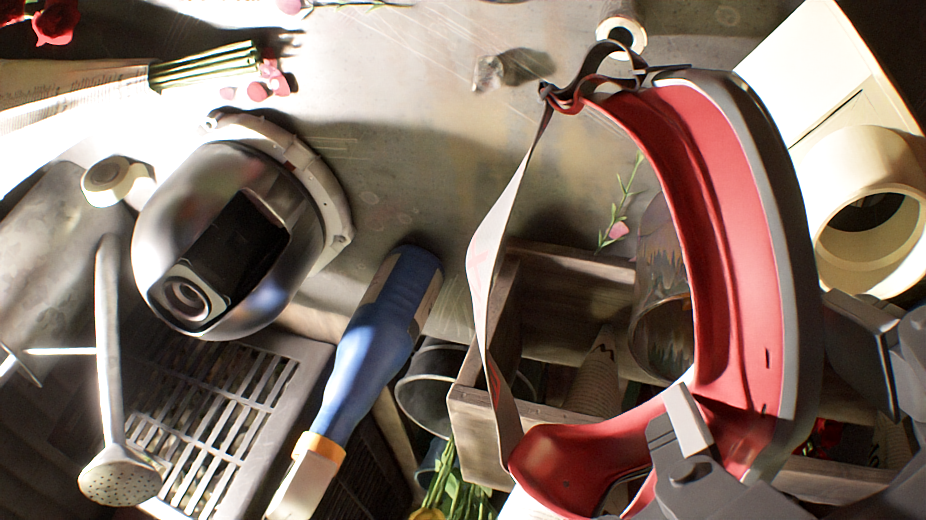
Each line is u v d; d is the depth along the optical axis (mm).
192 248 361
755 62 195
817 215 144
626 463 198
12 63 347
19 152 368
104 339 444
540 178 330
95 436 619
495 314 343
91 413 703
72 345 999
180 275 358
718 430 116
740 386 94
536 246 368
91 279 544
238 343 679
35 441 915
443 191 373
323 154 391
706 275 99
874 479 201
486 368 162
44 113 344
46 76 339
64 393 985
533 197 344
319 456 325
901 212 145
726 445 114
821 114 142
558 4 238
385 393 710
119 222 568
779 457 102
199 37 343
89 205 536
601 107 116
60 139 370
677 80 107
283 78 343
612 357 361
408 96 322
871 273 157
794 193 84
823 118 142
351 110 348
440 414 677
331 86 338
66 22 267
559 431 206
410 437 819
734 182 93
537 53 265
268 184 374
